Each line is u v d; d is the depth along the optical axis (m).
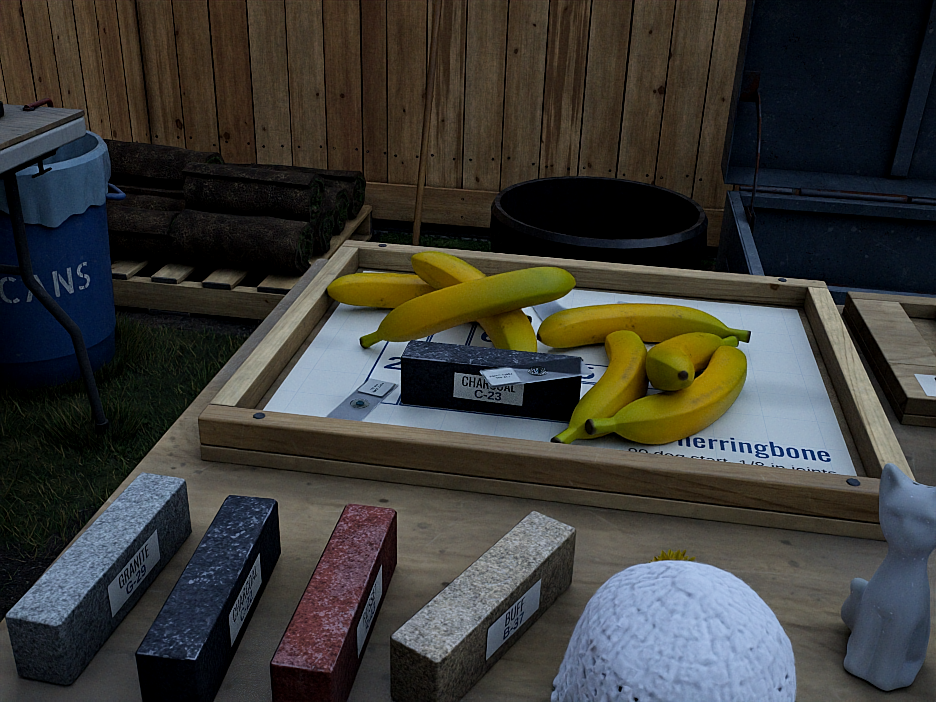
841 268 2.344
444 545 0.580
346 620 0.461
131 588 0.515
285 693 0.441
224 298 2.906
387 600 0.534
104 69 3.327
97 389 2.476
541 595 0.517
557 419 0.692
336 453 0.635
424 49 3.396
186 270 2.970
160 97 3.628
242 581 0.495
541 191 2.268
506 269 0.927
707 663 0.411
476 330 0.828
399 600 0.535
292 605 0.528
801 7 2.215
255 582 0.516
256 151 3.658
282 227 2.888
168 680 0.443
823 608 0.540
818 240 2.324
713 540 0.593
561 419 0.691
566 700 0.451
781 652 0.429
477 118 3.470
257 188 2.935
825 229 2.310
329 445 0.633
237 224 2.908
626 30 3.261
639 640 0.422
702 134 3.366
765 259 2.365
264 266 2.925
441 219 3.636
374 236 3.668
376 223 3.733
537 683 0.483
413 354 0.693
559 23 3.287
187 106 3.624
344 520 0.533
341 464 0.638
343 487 0.632
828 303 0.851
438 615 0.467
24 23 2.862
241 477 0.638
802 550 0.587
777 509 0.600
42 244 2.312
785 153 2.382
